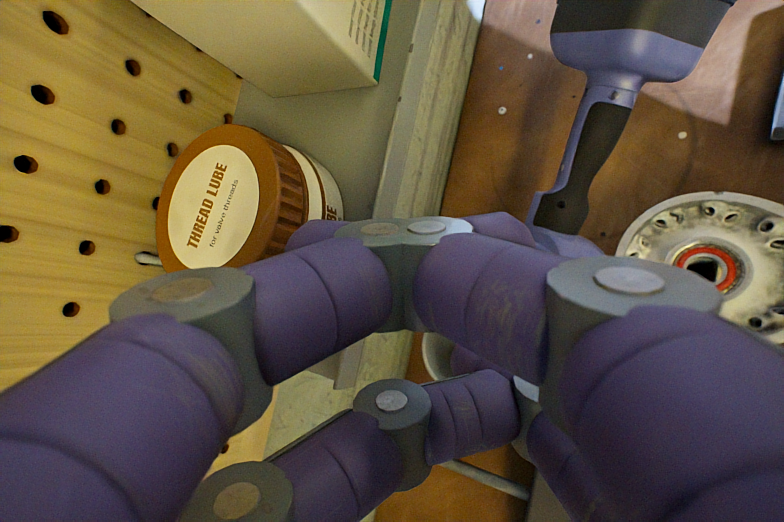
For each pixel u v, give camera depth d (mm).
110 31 176
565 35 298
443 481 472
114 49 178
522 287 68
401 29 187
